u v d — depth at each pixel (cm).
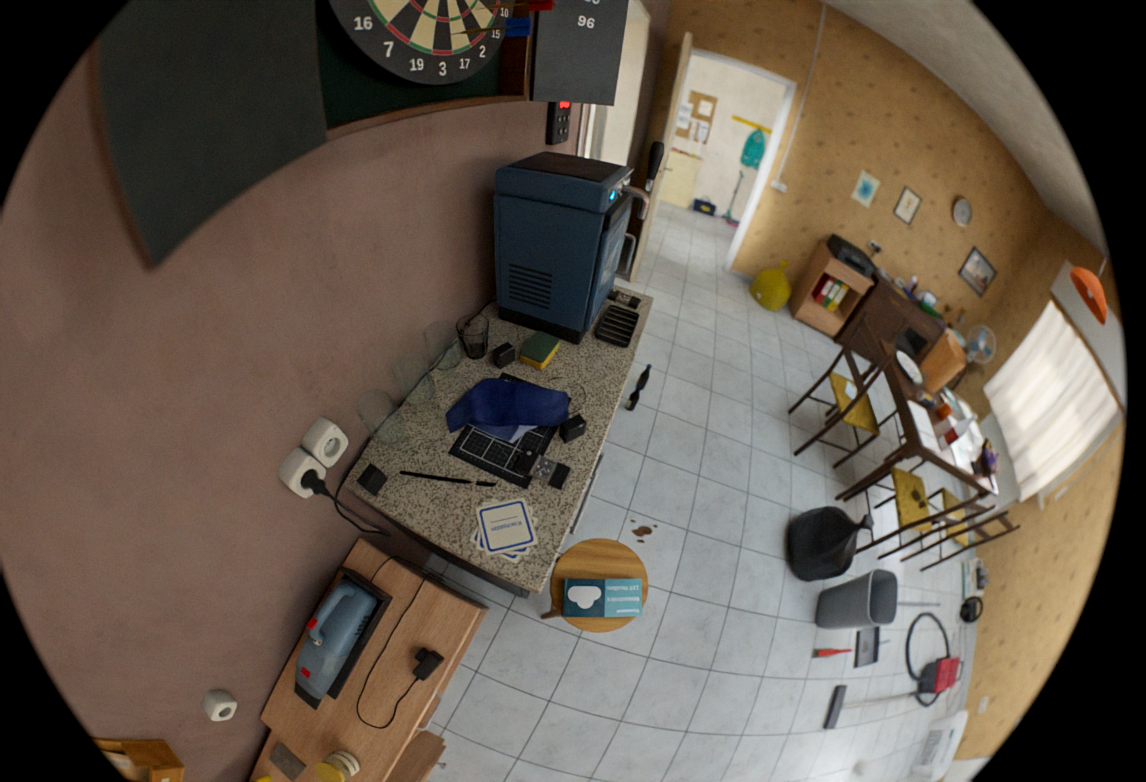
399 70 27.4
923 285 179.8
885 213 166.3
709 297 266.4
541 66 47.1
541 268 71.4
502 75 49.0
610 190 53.4
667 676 98.9
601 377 79.2
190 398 24.3
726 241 358.2
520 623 113.7
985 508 51.2
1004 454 91.7
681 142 365.2
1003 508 77.8
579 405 73.6
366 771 30.3
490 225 79.4
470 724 82.8
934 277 165.6
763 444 174.8
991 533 83.5
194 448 25.8
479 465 62.7
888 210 162.3
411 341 68.5
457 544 53.0
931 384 112.5
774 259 264.7
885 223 172.4
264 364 35.1
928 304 181.9
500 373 77.8
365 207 41.6
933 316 173.2
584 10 38.3
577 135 103.3
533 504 59.0
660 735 80.5
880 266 202.2
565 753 76.5
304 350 41.7
